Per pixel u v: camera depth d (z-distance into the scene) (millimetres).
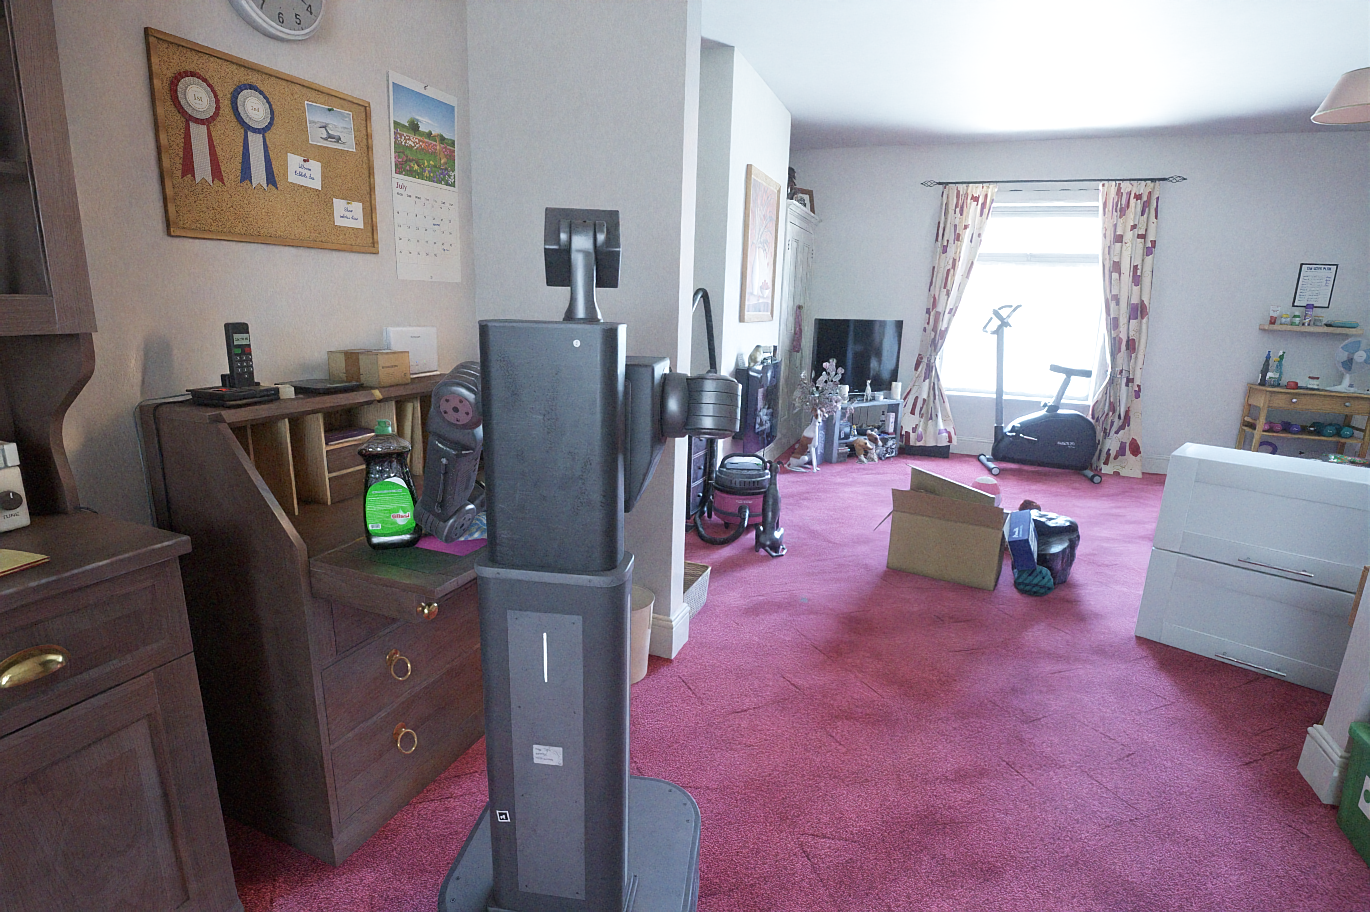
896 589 3093
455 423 1130
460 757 1872
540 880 1079
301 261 1765
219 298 1573
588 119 2137
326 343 1868
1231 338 5148
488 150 2293
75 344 1073
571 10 2083
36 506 1226
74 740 992
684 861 1238
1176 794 1788
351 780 1501
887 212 5891
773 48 3657
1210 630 2512
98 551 1025
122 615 1041
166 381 1484
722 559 3400
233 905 1273
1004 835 1640
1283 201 4851
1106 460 5504
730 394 1068
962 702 2207
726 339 4084
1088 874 1524
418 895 1427
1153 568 2616
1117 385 5419
